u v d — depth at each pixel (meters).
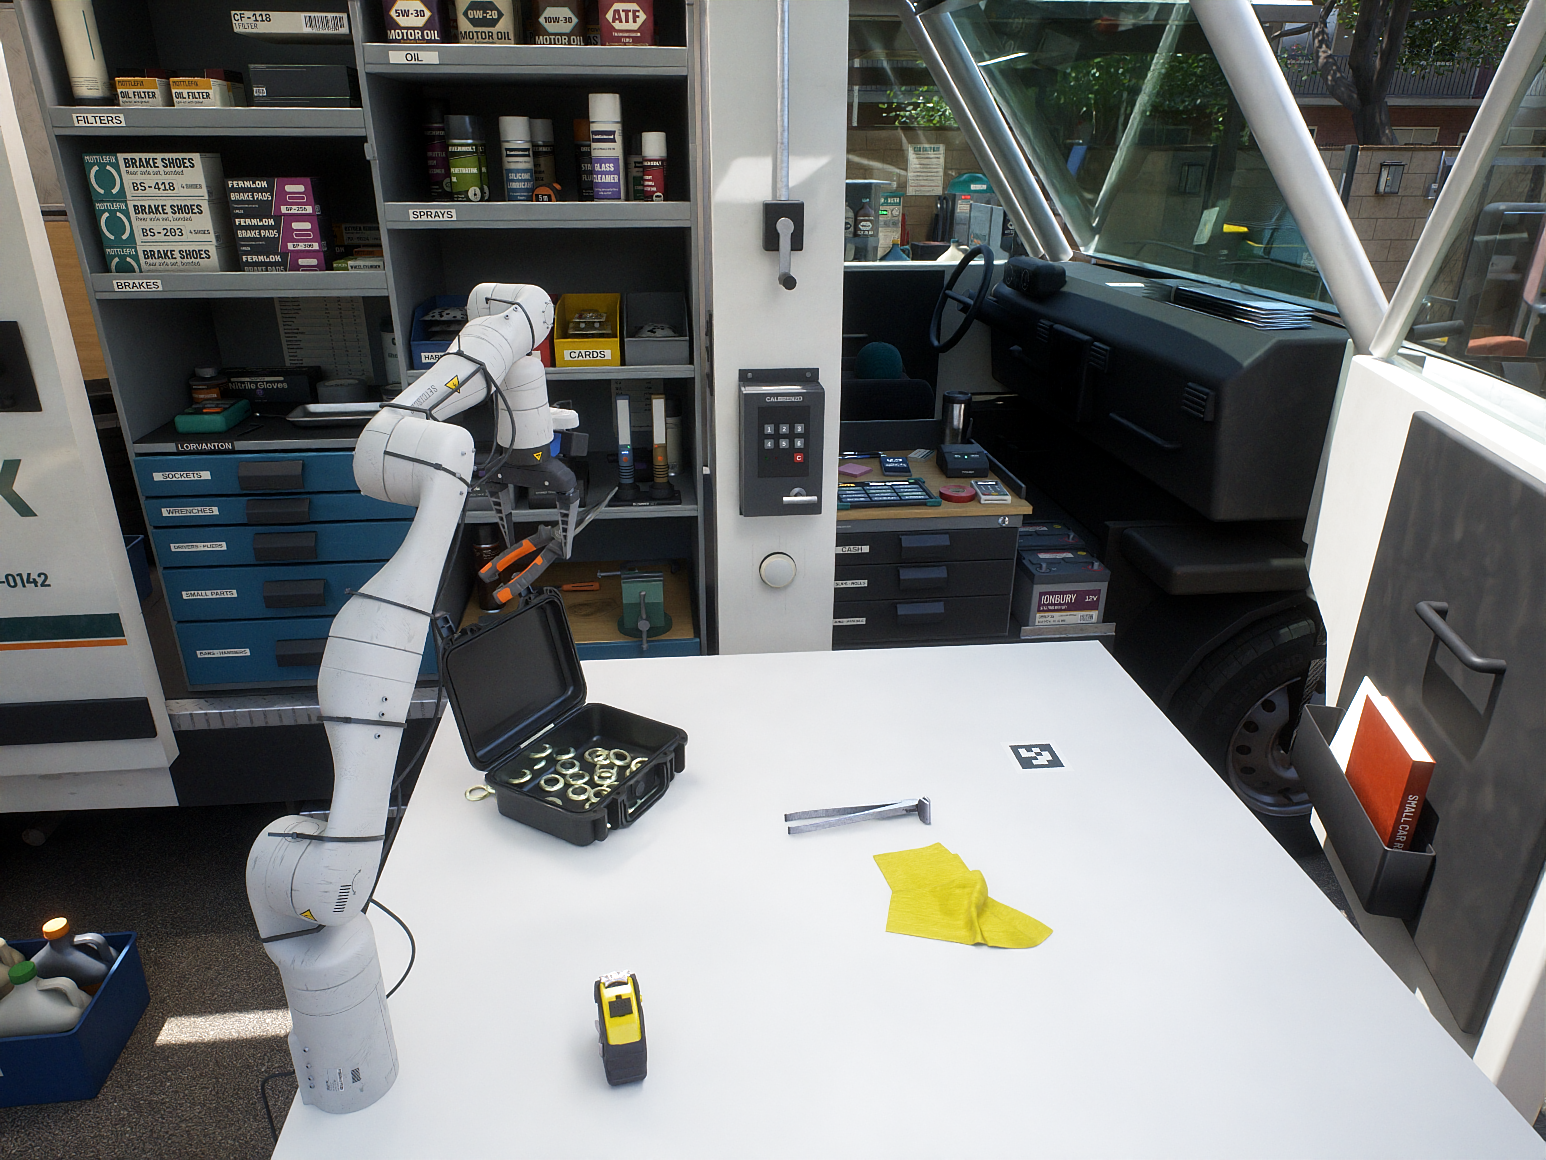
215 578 2.231
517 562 2.870
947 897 1.339
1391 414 1.924
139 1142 1.965
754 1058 1.123
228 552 2.211
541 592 1.639
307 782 2.377
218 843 2.813
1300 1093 1.082
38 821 2.473
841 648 2.570
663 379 2.707
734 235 1.939
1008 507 2.465
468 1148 1.021
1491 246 1.941
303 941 0.993
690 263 2.174
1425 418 1.729
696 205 2.046
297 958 0.984
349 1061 1.034
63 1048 1.989
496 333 1.184
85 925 2.515
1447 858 1.523
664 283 2.610
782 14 1.778
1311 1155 1.016
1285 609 2.479
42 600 2.062
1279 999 1.202
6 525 1.995
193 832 2.858
